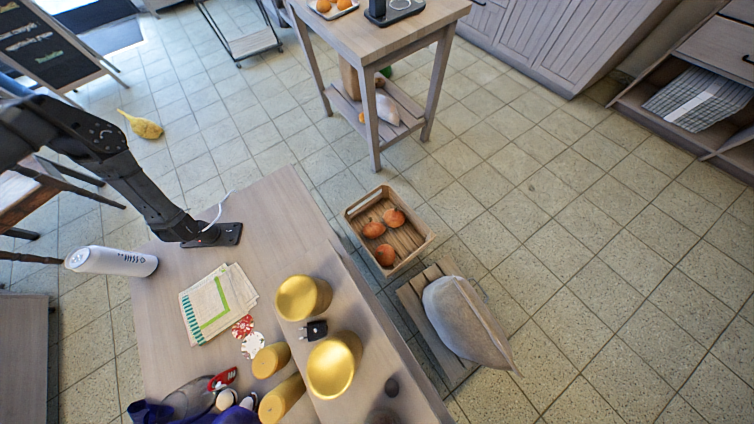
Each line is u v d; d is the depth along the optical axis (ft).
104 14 9.430
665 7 4.288
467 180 5.135
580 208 4.667
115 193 5.626
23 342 3.709
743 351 3.478
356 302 1.469
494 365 2.241
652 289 3.930
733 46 3.858
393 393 1.215
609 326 3.733
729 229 4.290
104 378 3.873
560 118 5.763
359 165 5.519
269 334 1.822
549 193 4.861
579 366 3.527
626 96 5.521
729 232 4.266
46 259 4.655
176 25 9.260
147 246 2.239
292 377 1.561
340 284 1.526
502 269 4.237
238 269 2.066
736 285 3.874
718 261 4.058
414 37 2.881
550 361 3.578
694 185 4.727
